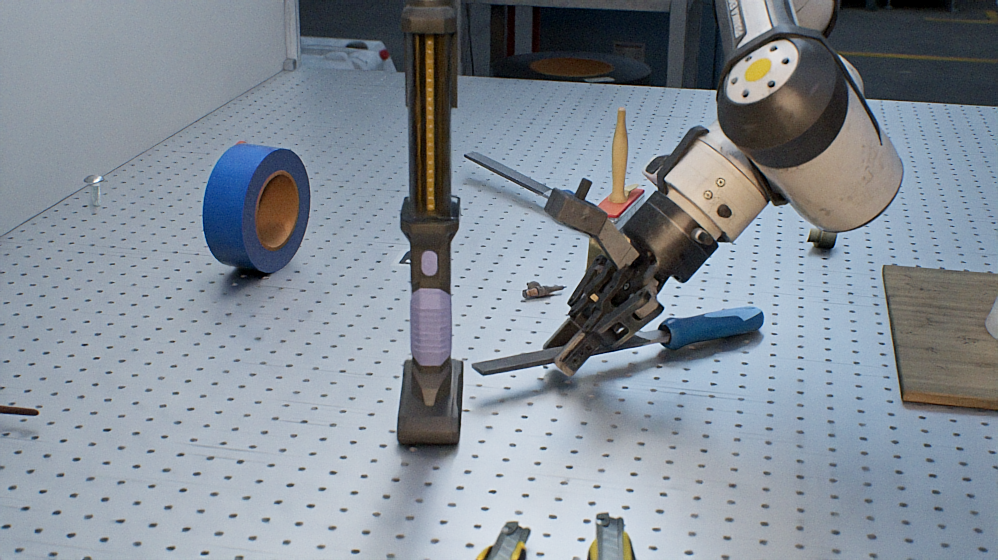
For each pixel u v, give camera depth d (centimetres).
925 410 113.4
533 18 413.2
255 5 218.9
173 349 123.3
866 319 131.8
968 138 196.2
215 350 123.2
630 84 323.9
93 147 170.5
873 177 106.2
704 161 113.9
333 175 175.3
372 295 136.3
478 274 142.2
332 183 172.0
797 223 159.1
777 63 101.5
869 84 611.3
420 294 105.2
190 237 152.1
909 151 189.3
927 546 93.7
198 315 130.9
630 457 105.2
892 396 115.8
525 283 139.9
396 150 186.8
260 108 208.3
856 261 147.2
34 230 153.7
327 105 210.6
